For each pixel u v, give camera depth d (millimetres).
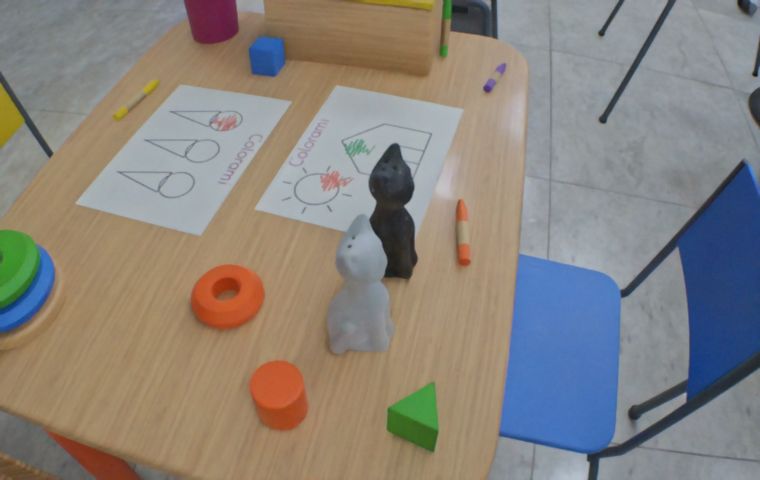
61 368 410
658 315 1021
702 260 553
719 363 456
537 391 602
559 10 1840
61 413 385
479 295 459
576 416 581
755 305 438
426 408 357
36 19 1884
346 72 673
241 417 390
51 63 1648
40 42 1753
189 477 366
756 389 907
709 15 1910
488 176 552
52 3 1972
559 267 715
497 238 499
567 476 827
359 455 372
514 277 472
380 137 589
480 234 502
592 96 1491
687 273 575
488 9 993
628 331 999
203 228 506
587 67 1592
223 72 678
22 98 1521
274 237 500
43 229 508
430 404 358
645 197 1232
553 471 833
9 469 732
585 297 683
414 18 615
